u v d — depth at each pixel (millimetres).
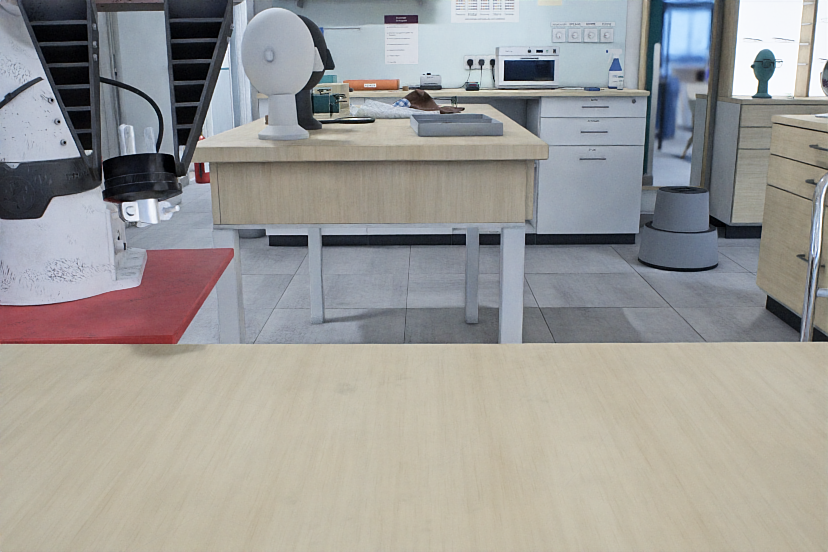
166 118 5936
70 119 404
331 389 429
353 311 3526
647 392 421
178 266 929
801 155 3042
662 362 463
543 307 3559
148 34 5567
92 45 410
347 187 1756
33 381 442
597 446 363
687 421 387
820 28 4875
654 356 472
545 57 4663
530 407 405
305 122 2052
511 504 316
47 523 304
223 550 287
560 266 4260
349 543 291
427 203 1762
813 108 4617
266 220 1778
